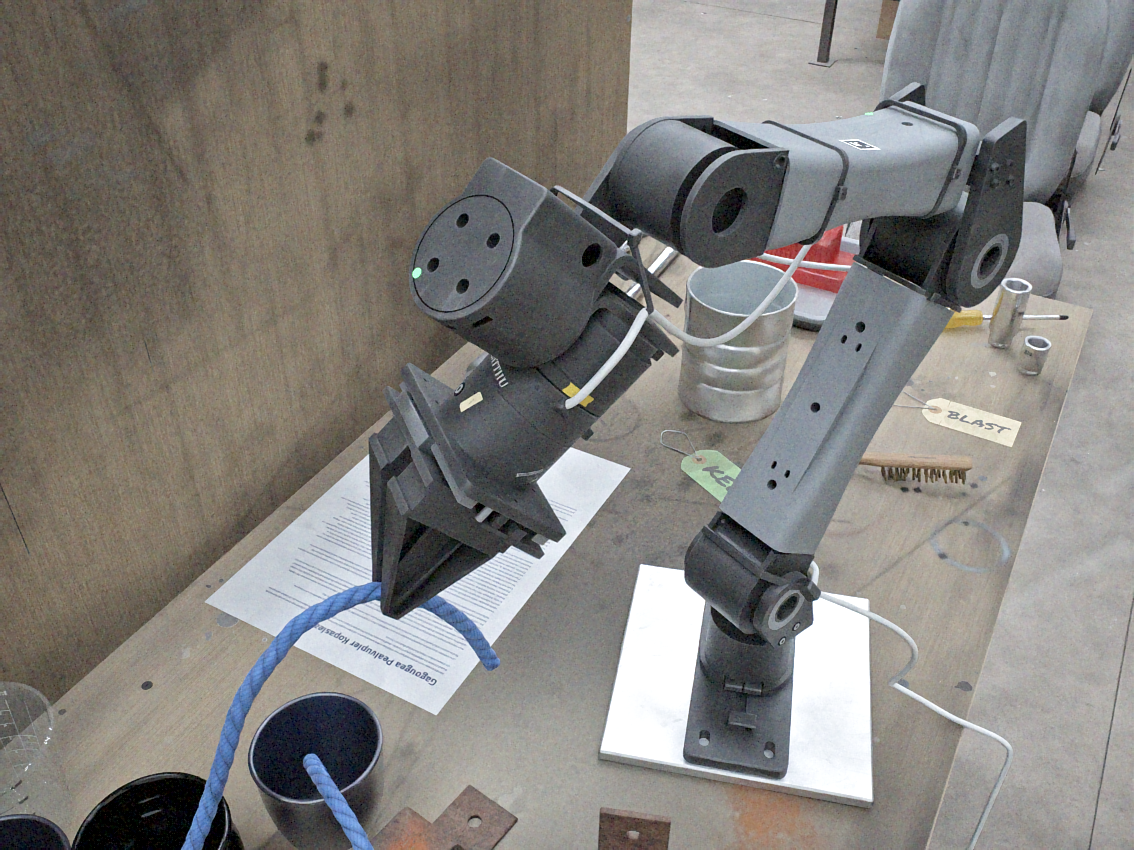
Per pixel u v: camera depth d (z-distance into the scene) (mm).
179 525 931
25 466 767
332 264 1009
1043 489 2247
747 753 765
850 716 803
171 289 839
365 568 937
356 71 955
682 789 766
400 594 564
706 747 768
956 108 2767
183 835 693
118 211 771
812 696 817
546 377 512
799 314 1231
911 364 697
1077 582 2034
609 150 1478
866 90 4079
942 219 660
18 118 680
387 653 861
